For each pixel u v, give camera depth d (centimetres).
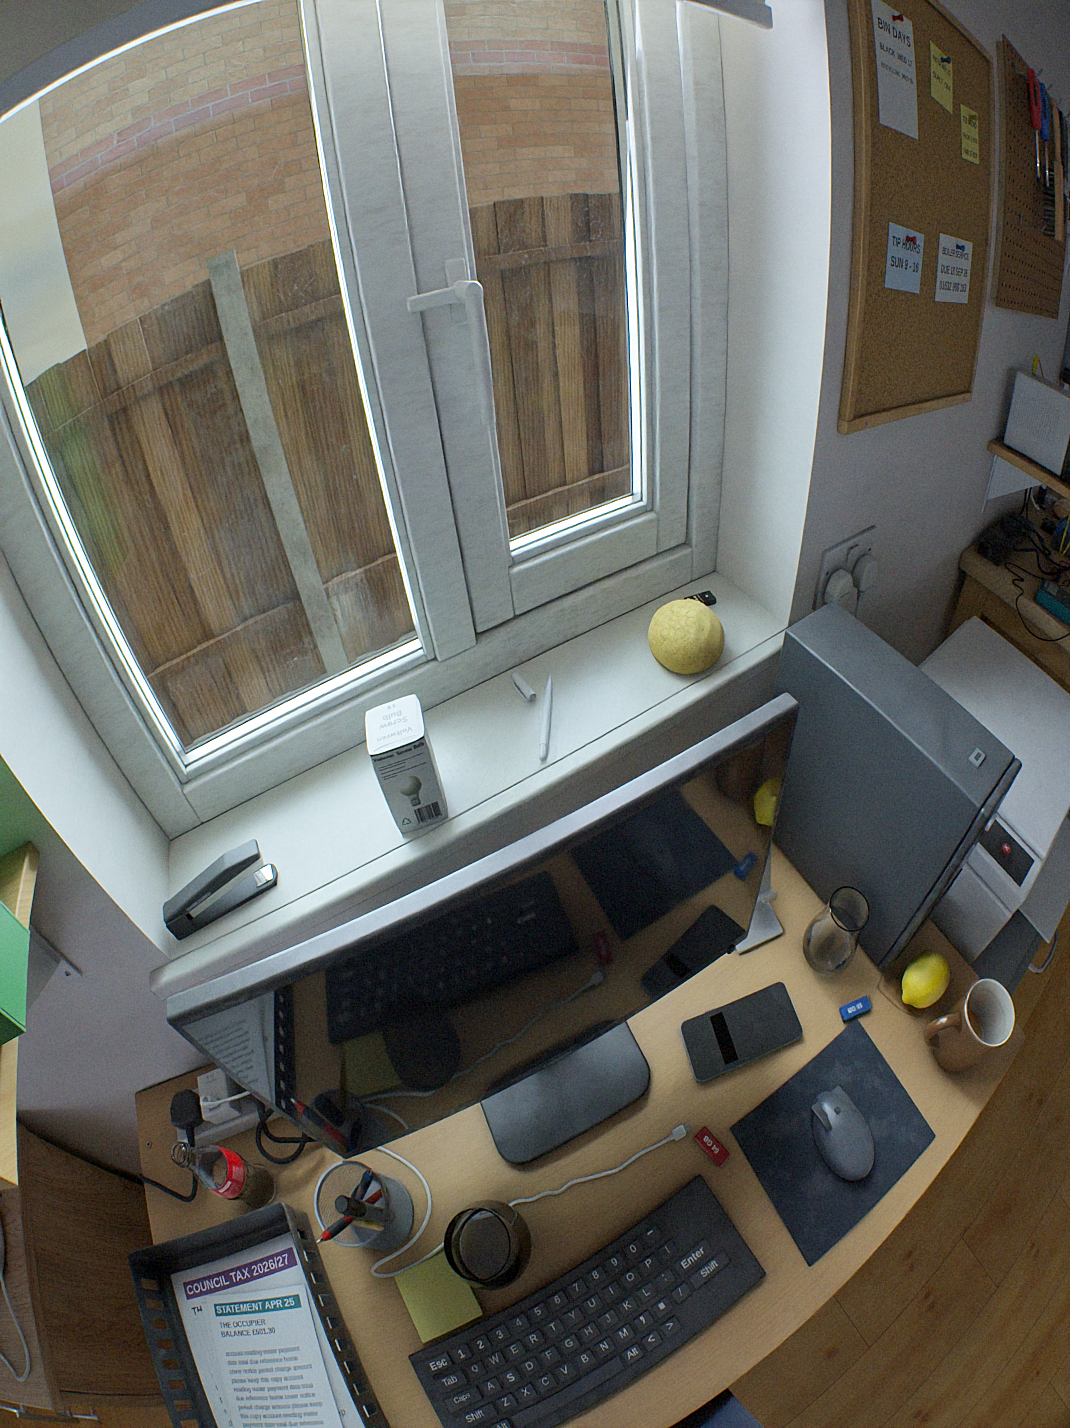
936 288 54.3
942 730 47.0
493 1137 53.0
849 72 33.9
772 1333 34.4
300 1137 52.3
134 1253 36.2
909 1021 54.1
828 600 73.3
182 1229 43.8
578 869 35.8
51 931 39.0
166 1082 57.4
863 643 57.1
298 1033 32.0
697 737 76.2
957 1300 61.3
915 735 47.2
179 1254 40.4
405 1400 32.9
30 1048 43.0
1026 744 61.5
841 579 71.2
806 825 66.9
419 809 56.7
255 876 55.0
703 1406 33.5
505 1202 48.8
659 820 37.3
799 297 51.7
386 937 31.1
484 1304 40.9
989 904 54.1
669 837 38.9
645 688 69.3
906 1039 52.7
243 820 61.5
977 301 60.5
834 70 33.4
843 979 60.2
